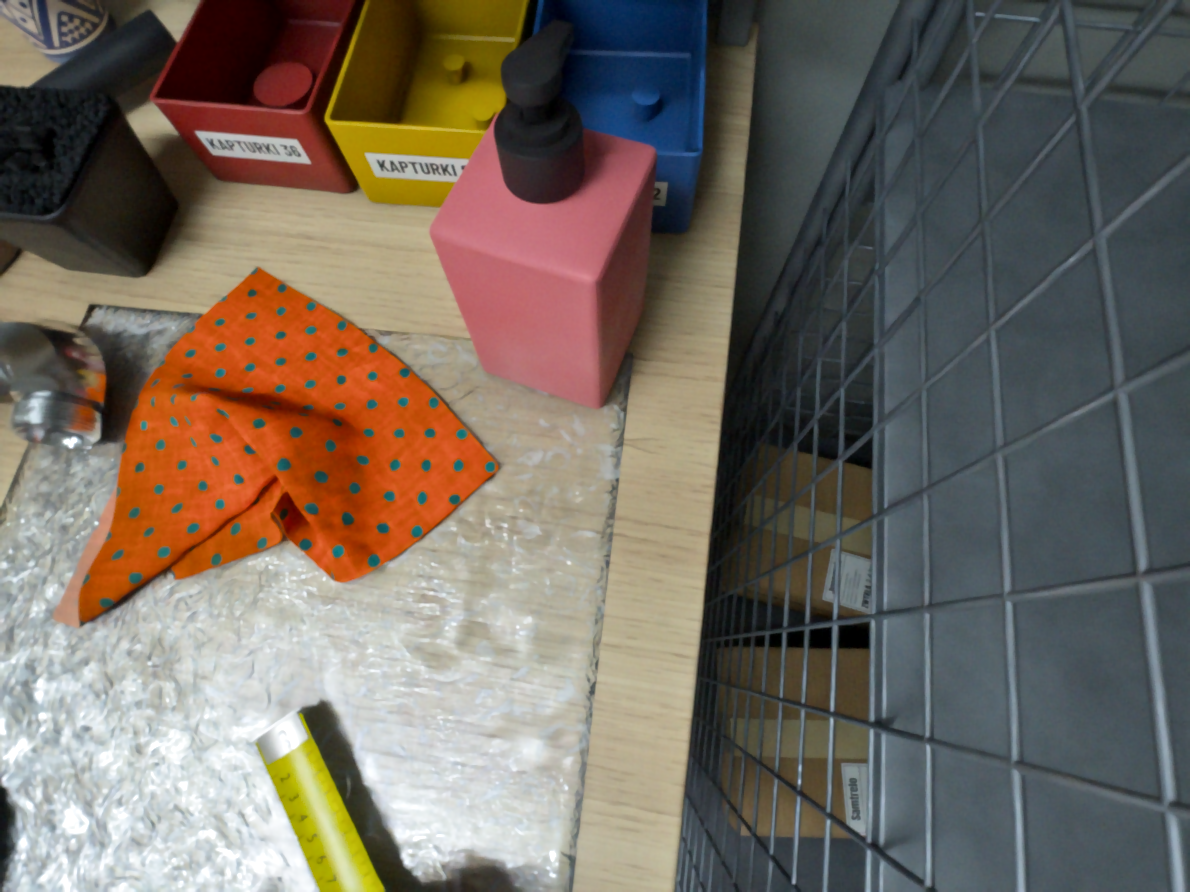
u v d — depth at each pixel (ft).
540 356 1.052
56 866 0.975
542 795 0.981
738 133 1.406
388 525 1.118
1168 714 0.483
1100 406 0.603
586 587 1.086
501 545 1.117
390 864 0.958
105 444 1.217
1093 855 0.920
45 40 1.506
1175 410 1.146
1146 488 1.100
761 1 1.534
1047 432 0.677
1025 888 0.610
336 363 1.240
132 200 1.256
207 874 0.963
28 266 1.371
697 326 1.247
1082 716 0.984
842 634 3.302
